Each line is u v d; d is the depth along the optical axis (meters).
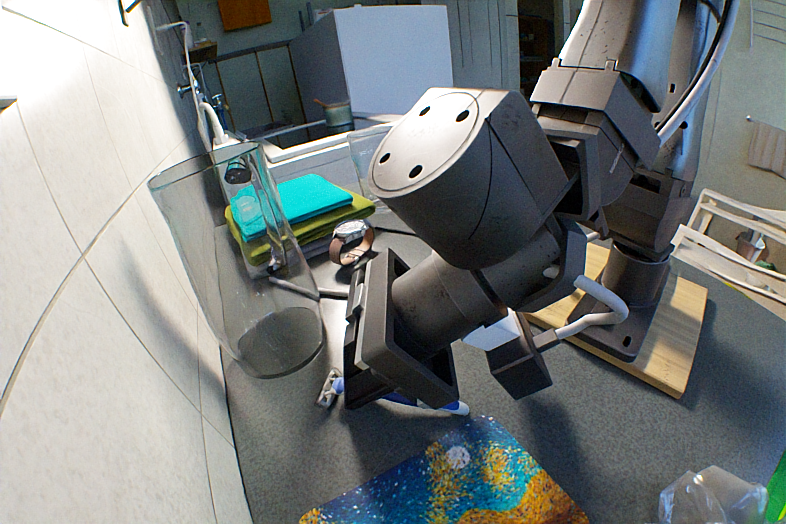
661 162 0.194
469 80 2.737
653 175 0.204
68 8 0.130
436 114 0.125
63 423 0.080
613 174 0.159
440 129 0.117
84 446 0.085
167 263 0.291
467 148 0.101
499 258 0.139
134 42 0.355
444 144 0.111
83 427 0.090
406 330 0.190
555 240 0.150
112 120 0.226
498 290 0.167
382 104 1.491
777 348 0.209
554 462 0.204
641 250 0.255
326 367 0.314
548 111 0.165
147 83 0.411
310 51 1.581
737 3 0.104
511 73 3.068
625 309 0.153
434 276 0.182
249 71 2.600
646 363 0.239
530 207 0.128
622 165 0.159
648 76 0.122
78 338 0.111
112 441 0.105
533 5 4.018
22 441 0.056
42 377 0.078
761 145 1.105
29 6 0.077
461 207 0.116
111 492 0.087
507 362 0.200
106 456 0.096
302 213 0.479
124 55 0.293
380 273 0.220
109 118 0.219
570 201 0.160
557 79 0.154
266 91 2.728
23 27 0.077
